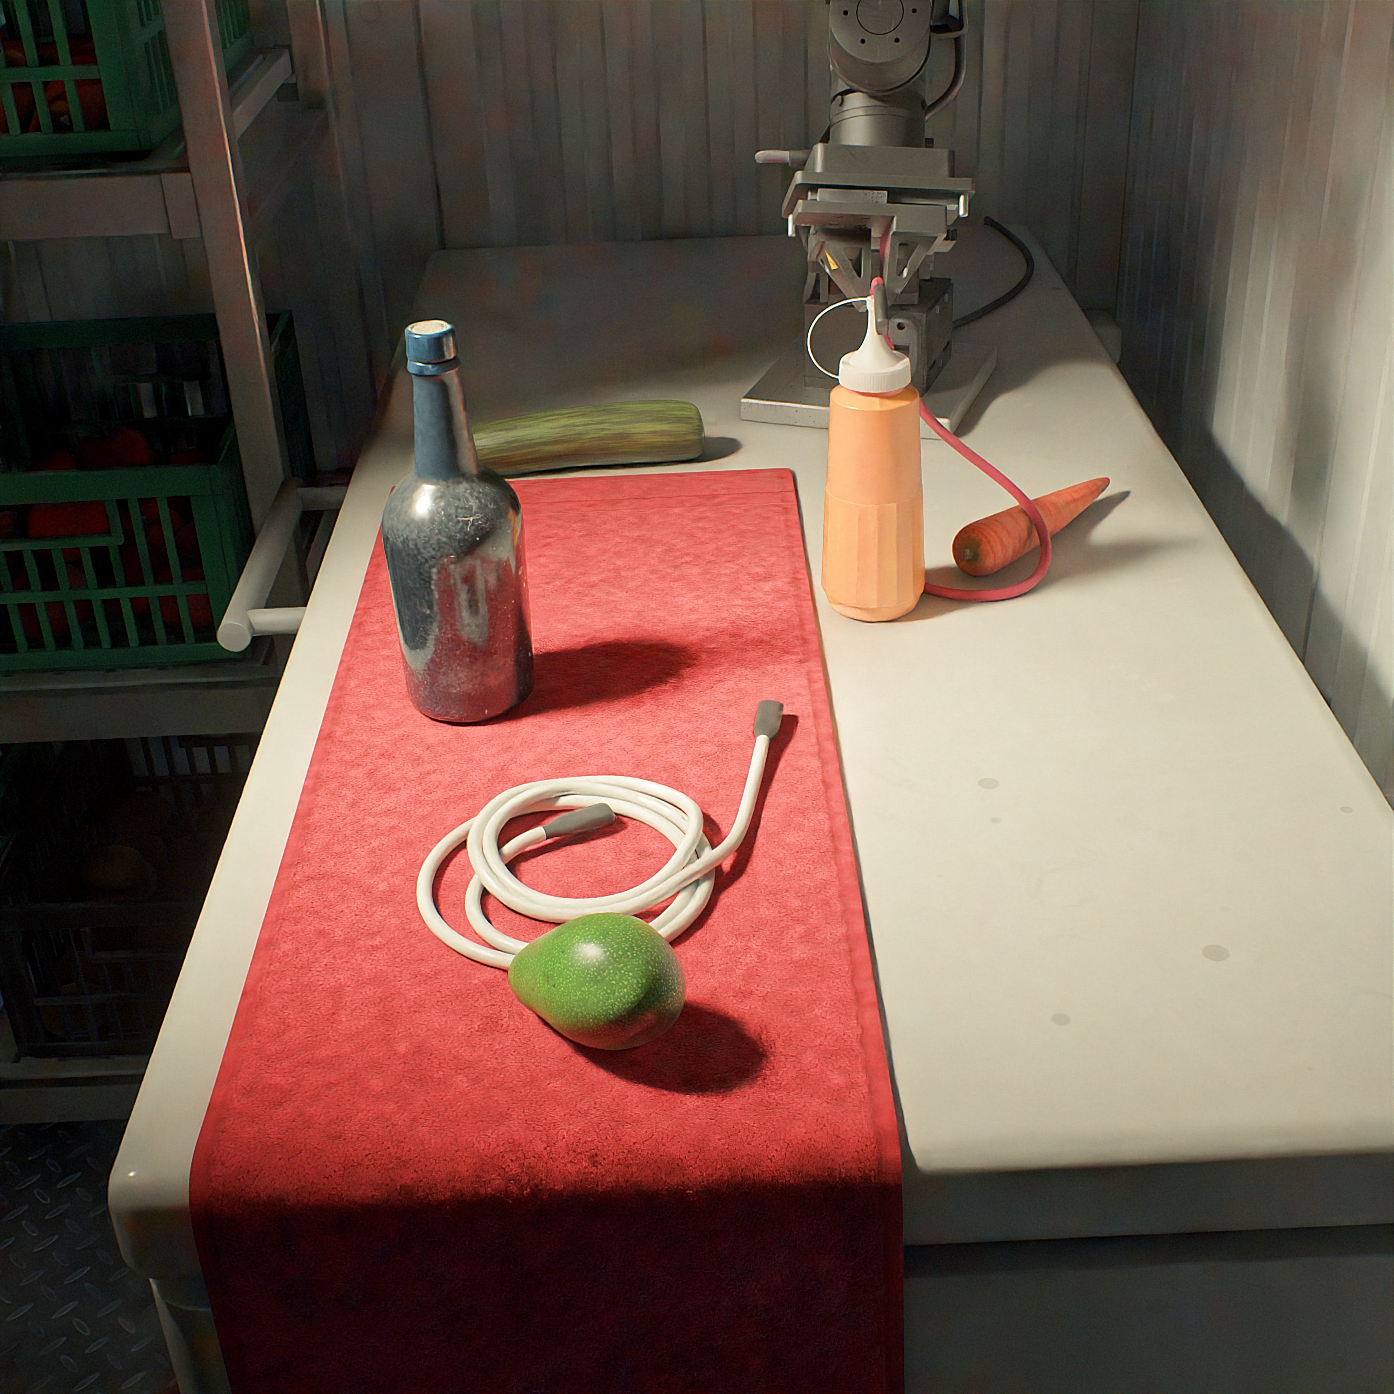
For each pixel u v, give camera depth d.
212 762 2.129
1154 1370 0.815
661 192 1.898
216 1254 0.758
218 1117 0.775
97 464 1.737
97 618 1.594
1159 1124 0.758
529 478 1.352
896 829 0.946
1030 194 1.909
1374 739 1.245
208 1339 0.791
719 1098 0.773
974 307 1.641
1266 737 1.008
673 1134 0.757
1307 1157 0.754
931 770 0.992
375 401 1.943
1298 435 1.378
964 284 1.697
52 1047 1.831
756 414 1.424
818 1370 0.802
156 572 1.648
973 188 1.078
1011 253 1.772
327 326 1.963
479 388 1.515
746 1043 0.803
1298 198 1.348
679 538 1.244
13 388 1.884
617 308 1.677
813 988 0.833
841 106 1.093
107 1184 1.956
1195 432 1.650
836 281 1.120
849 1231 0.760
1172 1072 0.783
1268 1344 0.809
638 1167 0.749
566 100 1.849
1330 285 1.290
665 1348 0.792
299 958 0.866
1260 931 0.862
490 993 0.839
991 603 1.155
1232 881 0.897
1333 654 1.318
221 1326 0.779
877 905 0.891
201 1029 0.831
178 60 1.322
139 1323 1.793
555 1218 0.753
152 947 1.927
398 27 1.810
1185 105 1.641
